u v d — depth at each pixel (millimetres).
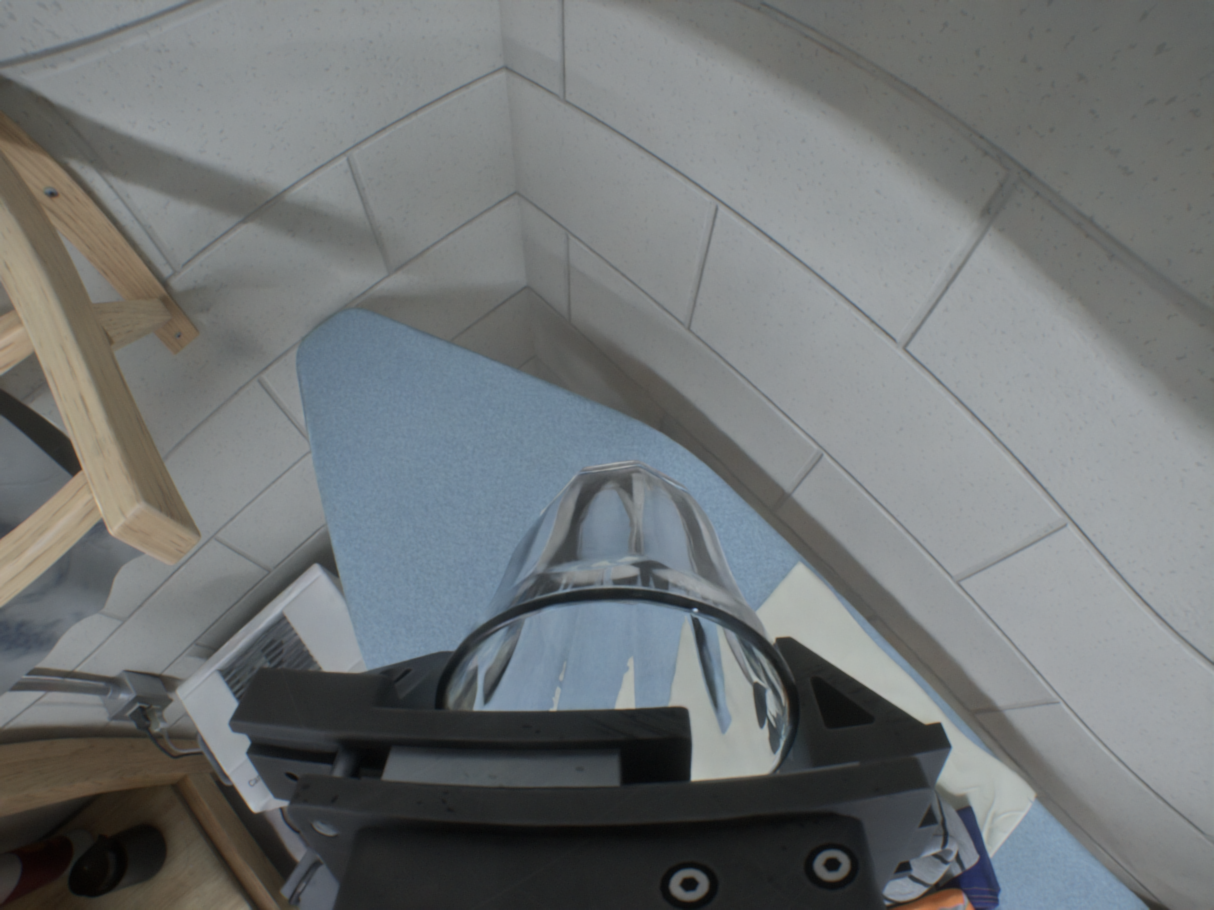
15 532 164
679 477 583
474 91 611
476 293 906
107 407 180
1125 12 218
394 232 696
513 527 562
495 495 573
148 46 347
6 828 876
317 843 95
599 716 106
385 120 560
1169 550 357
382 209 654
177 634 900
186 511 200
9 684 302
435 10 490
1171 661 410
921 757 117
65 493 170
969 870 419
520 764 100
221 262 537
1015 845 452
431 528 560
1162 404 305
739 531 565
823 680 142
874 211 409
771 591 545
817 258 489
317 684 115
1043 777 684
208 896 944
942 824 414
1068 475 405
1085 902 433
